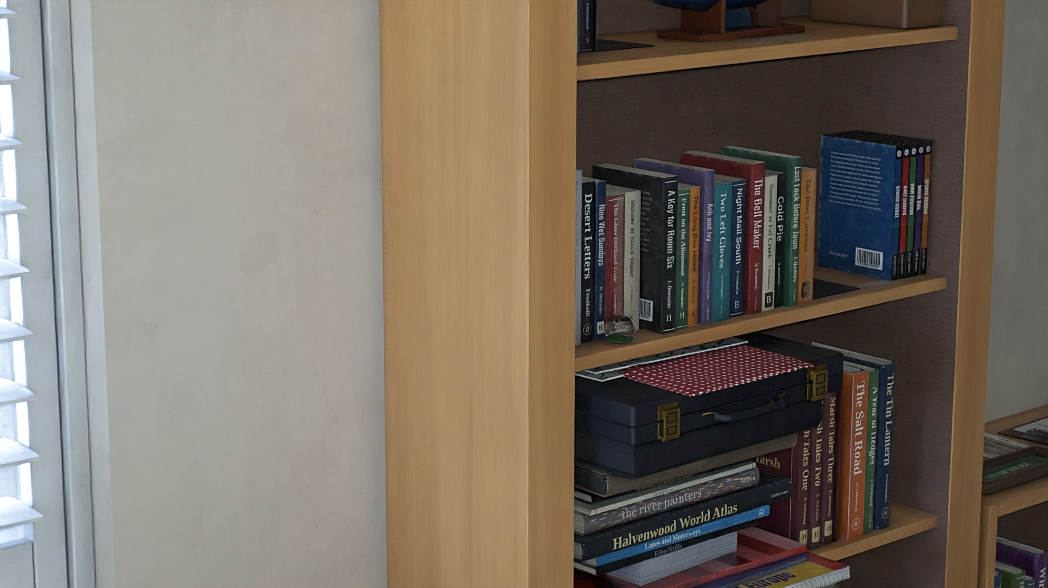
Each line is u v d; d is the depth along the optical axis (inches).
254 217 102.93
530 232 98.92
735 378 105.78
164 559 102.80
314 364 106.73
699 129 120.23
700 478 110.79
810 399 109.82
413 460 107.87
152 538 102.15
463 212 102.11
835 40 111.74
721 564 112.30
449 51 101.17
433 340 105.26
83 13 95.87
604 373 106.62
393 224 106.31
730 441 106.48
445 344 104.60
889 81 122.39
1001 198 141.44
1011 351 144.99
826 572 113.30
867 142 119.68
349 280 107.30
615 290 107.01
